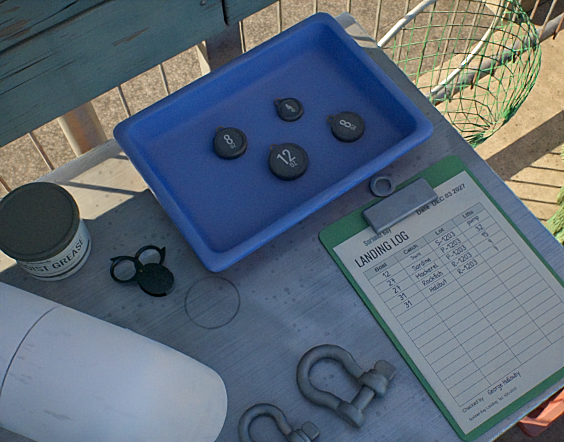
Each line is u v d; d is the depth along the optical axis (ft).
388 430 2.887
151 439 1.459
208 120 3.500
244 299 3.124
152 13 3.082
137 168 3.223
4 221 2.980
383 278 3.145
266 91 3.572
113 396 1.390
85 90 3.201
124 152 3.266
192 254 3.214
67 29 2.877
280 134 3.466
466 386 2.944
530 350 3.008
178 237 3.250
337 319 3.085
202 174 3.373
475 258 3.185
